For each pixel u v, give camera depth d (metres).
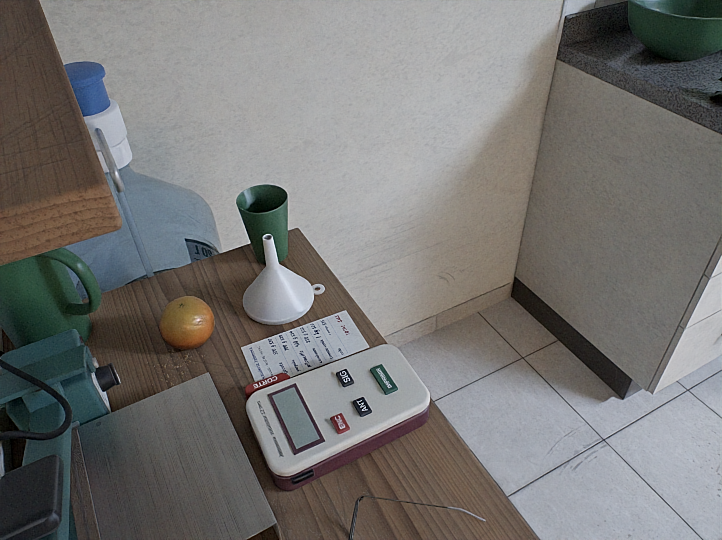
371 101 1.314
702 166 1.247
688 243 1.344
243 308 0.800
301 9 1.114
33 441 0.494
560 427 1.669
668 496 1.503
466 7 1.292
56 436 0.463
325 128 1.296
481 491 0.588
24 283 0.654
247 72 1.134
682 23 1.261
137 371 0.721
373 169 1.433
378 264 1.646
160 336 0.765
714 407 1.704
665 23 1.282
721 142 1.191
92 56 0.986
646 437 1.636
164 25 1.013
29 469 0.418
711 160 1.224
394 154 1.438
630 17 1.374
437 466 0.610
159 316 0.794
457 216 1.692
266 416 0.612
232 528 0.521
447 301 1.918
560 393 1.759
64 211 0.190
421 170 1.515
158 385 0.703
